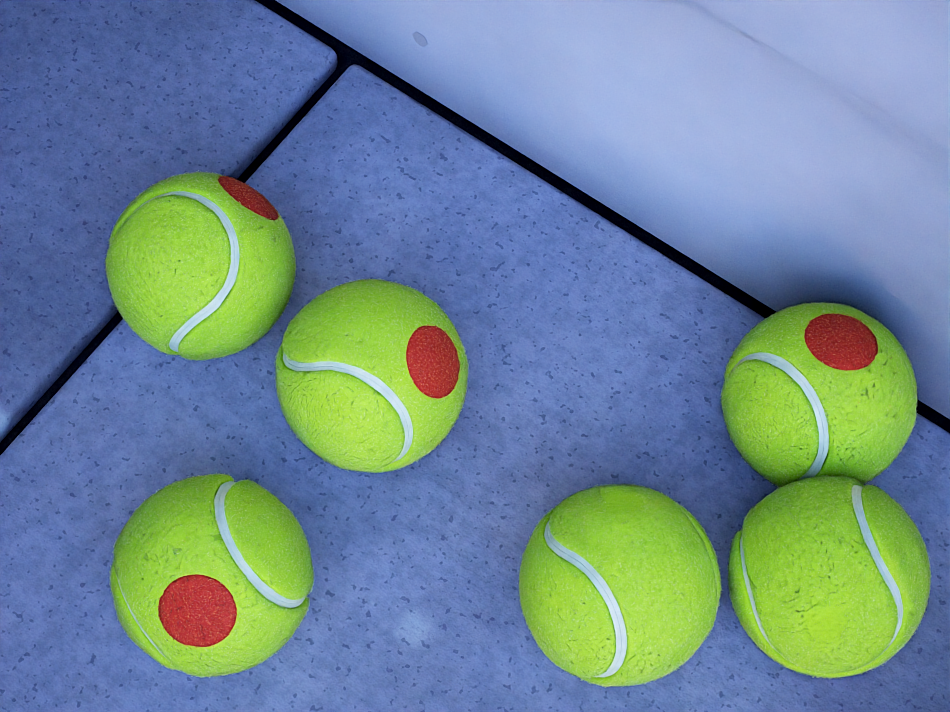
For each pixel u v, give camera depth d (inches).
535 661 28.79
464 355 28.96
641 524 26.91
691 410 30.44
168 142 32.33
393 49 32.41
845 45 25.25
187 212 28.81
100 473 29.95
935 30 24.15
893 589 26.91
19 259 31.43
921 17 24.14
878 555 26.87
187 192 29.14
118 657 28.77
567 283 31.32
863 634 26.85
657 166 30.36
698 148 29.46
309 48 33.09
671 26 27.91
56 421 30.29
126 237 29.07
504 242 31.62
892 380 28.16
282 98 32.69
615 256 31.53
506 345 30.87
